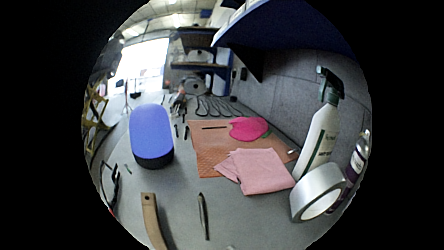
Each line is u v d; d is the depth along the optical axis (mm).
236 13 266
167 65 6449
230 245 107
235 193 212
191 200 183
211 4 2728
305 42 263
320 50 254
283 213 164
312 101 342
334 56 202
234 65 1045
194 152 316
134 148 202
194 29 866
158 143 217
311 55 304
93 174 546
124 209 101
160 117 218
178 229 120
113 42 960
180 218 142
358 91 139
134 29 3096
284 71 467
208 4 2714
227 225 145
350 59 126
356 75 127
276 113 541
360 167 74
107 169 160
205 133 418
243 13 211
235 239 119
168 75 6721
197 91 1357
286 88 468
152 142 207
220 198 198
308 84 350
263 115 645
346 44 73
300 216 119
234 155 298
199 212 157
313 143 204
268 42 411
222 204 186
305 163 219
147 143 202
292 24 181
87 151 756
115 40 1013
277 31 266
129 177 181
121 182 157
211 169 267
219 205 183
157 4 1588
